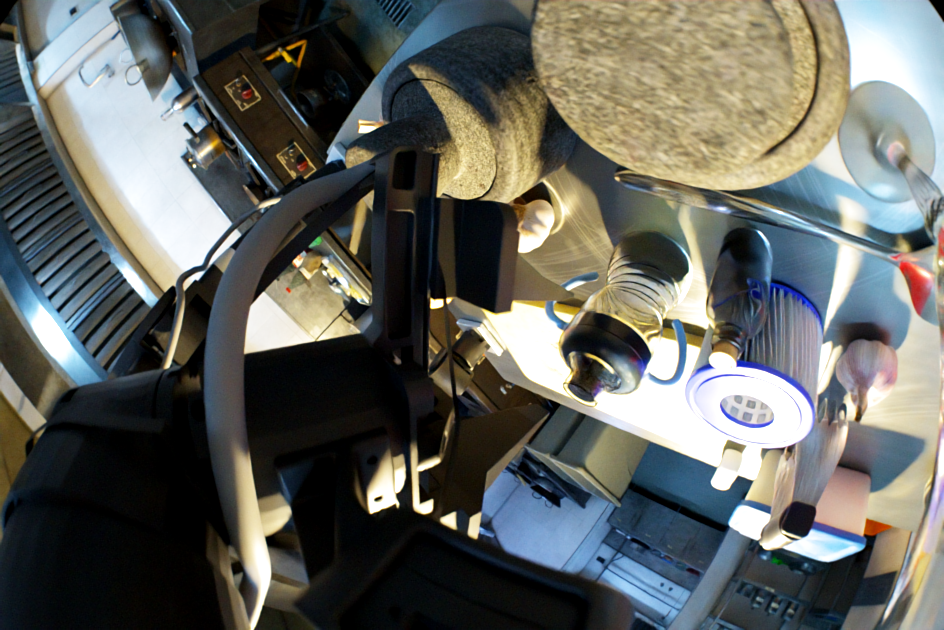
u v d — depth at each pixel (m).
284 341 1.810
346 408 0.073
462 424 0.162
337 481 0.057
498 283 0.078
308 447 0.065
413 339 0.099
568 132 0.174
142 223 1.090
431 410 0.078
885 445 0.105
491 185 0.190
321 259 1.327
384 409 0.078
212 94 0.755
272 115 0.963
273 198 0.328
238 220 0.302
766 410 0.162
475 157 0.174
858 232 0.081
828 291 0.120
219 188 1.334
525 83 0.139
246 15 0.661
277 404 0.065
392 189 0.077
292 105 0.966
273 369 0.071
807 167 0.089
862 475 0.136
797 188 0.103
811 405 0.110
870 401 0.093
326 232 1.117
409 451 0.079
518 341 0.526
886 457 0.105
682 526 3.304
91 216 0.745
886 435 0.103
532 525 3.102
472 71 0.128
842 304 0.113
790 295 0.143
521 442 0.152
